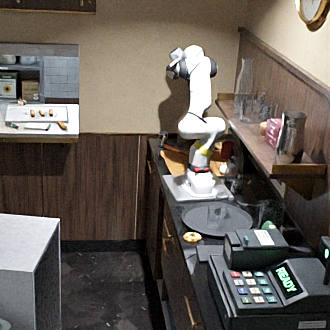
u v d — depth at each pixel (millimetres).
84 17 3586
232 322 2043
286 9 2988
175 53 3507
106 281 3906
